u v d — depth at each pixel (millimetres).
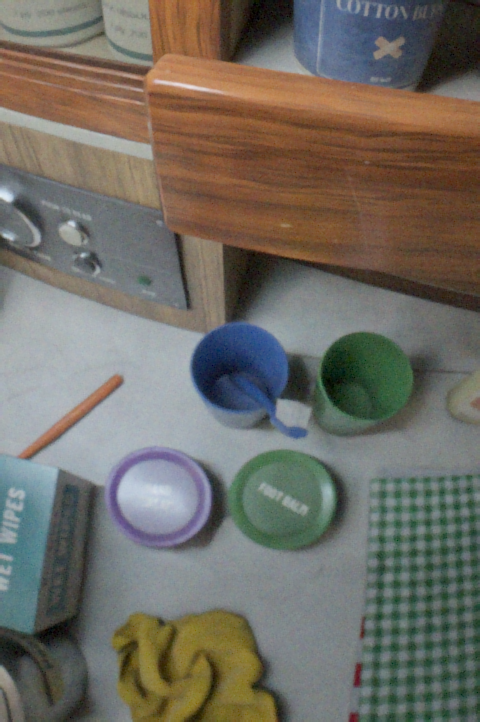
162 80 109
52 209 286
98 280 332
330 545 198
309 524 191
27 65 226
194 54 195
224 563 184
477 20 280
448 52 236
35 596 105
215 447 266
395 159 105
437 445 266
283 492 211
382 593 161
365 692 97
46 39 306
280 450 238
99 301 369
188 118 111
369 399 302
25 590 107
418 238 119
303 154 109
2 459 173
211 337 277
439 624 134
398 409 228
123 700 79
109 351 328
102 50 318
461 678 96
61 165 262
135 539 171
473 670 99
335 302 394
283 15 262
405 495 229
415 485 236
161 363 326
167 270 294
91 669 99
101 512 205
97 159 249
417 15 161
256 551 194
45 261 339
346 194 114
